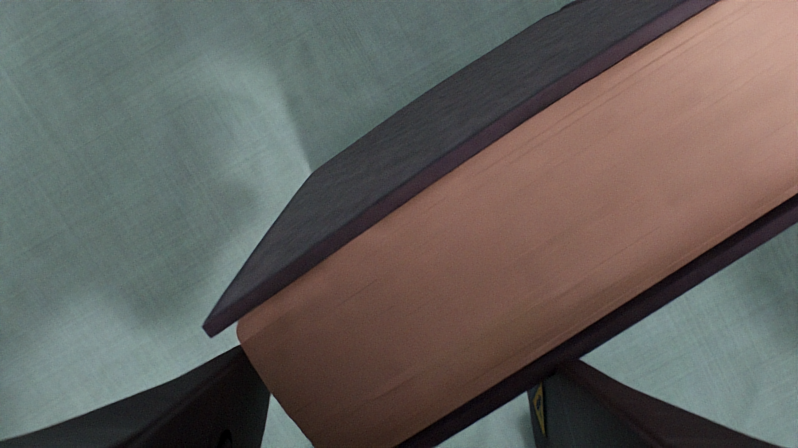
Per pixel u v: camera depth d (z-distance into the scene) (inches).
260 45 12.59
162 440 3.22
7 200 13.04
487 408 4.65
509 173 4.49
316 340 4.73
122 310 13.52
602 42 4.59
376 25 12.57
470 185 4.49
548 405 4.82
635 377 14.06
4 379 13.75
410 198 4.36
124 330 13.61
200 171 13.02
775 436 14.40
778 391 14.20
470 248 4.61
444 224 4.55
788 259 13.63
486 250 4.62
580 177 4.52
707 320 13.85
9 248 13.23
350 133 12.94
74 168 12.95
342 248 4.53
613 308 4.64
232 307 4.47
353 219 4.38
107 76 12.63
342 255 4.55
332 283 4.61
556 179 4.51
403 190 4.34
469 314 4.71
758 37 4.34
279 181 13.09
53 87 12.65
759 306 13.82
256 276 4.90
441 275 4.65
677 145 4.48
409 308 4.70
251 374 4.83
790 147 4.48
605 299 4.65
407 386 4.79
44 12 12.39
